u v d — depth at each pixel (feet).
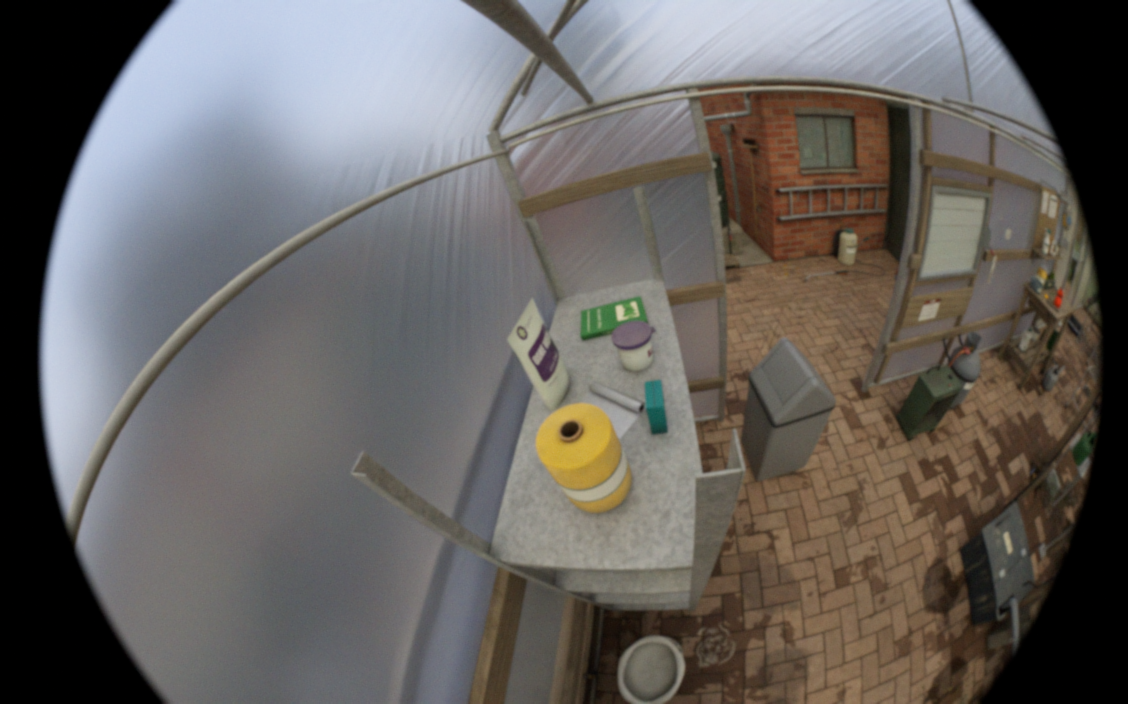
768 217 10.080
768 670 2.612
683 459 1.800
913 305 3.714
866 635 2.132
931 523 2.663
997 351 3.314
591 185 3.665
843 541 3.609
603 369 2.679
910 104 1.596
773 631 3.100
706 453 6.225
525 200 3.895
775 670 2.556
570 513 1.775
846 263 8.971
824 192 8.357
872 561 3.018
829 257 9.770
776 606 3.406
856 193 7.890
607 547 1.539
